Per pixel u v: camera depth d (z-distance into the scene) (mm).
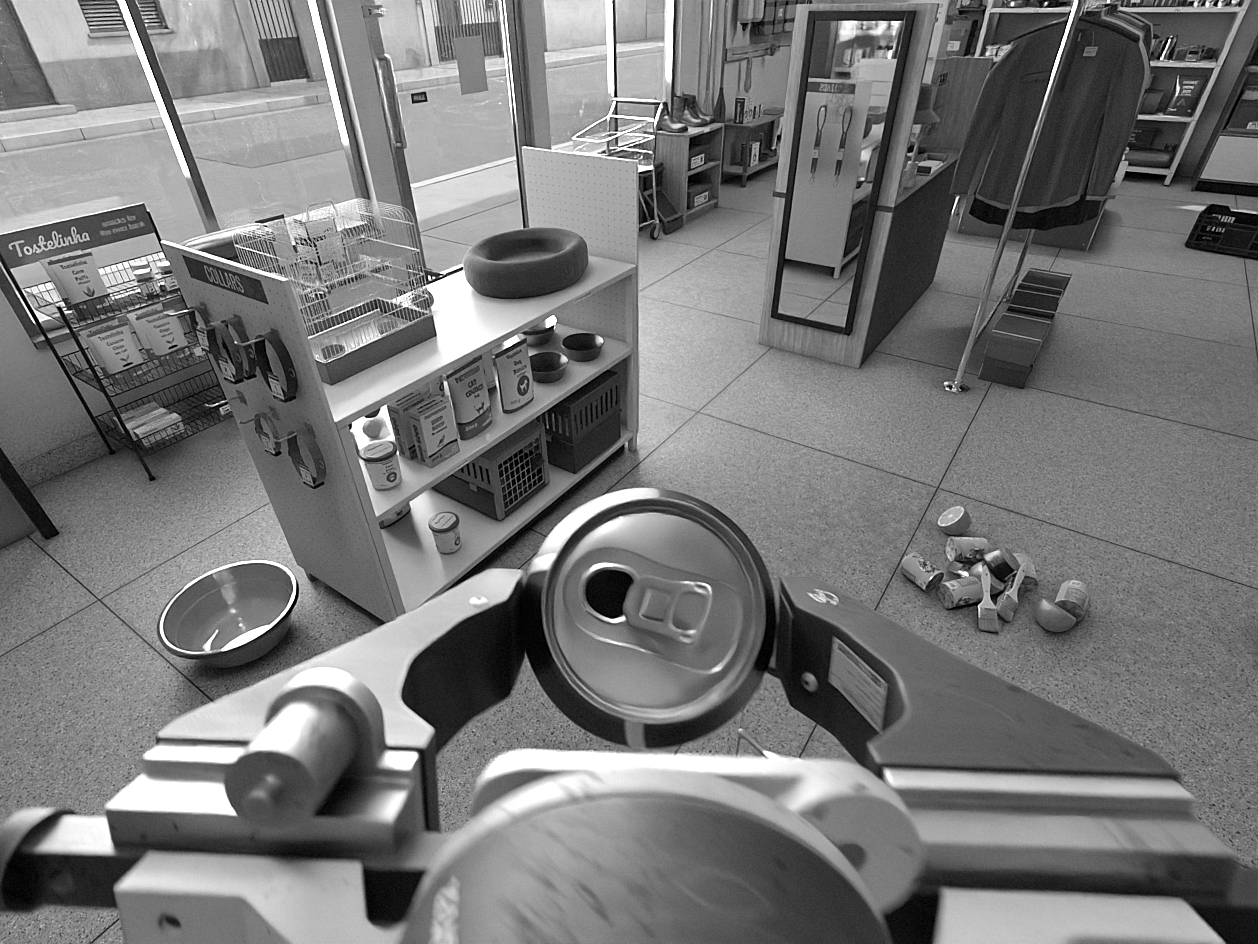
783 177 2947
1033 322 3043
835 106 2678
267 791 81
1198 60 5453
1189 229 4804
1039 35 2447
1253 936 83
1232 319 3558
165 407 2844
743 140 6340
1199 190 5622
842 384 3078
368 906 89
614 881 56
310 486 1570
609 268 2225
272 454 1613
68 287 2235
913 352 3325
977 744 101
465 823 1496
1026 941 77
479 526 2181
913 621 1938
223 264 1395
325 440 1513
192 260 1440
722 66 5479
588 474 2521
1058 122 2594
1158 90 5700
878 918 69
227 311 1468
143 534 2324
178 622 1875
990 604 1918
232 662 1803
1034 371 3140
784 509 2360
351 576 1856
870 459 2594
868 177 2740
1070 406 2879
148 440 2573
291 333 1353
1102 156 2631
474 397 1889
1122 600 1986
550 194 2305
